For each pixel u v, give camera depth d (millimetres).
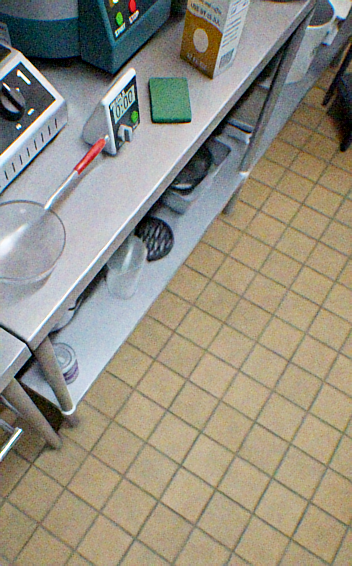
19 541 1313
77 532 1324
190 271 1661
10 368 564
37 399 1472
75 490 1368
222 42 687
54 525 1330
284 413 1466
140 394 1486
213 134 1590
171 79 733
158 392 1487
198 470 1395
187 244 1417
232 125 1571
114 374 1508
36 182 662
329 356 1543
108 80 743
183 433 1437
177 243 1418
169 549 1310
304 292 1635
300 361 1534
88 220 639
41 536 1319
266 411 1468
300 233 1730
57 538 1319
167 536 1323
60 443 1352
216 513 1349
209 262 1676
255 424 1451
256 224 1743
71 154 683
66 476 1383
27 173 668
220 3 643
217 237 1718
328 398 1487
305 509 1358
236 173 1526
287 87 1682
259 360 1534
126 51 716
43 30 683
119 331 1302
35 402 1468
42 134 646
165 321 1584
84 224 636
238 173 1526
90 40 691
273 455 1415
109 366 1518
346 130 1931
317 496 1371
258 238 1719
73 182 663
